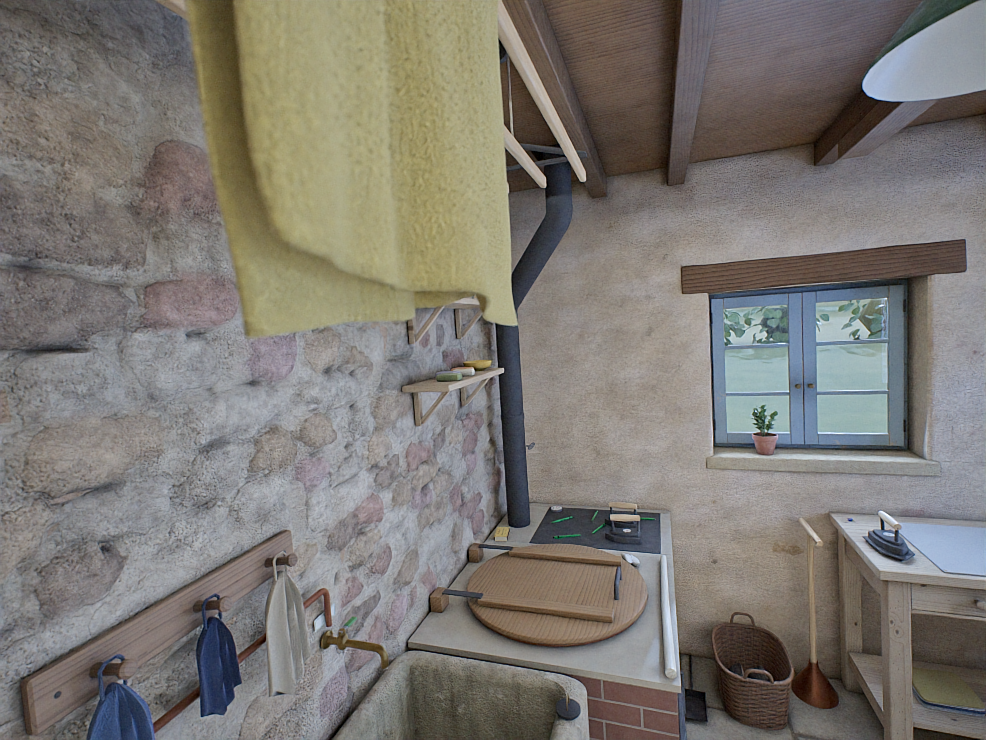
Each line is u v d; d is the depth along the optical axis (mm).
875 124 1639
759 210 2401
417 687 1541
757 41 1402
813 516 2446
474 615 1792
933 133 2156
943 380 2234
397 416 1703
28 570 727
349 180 253
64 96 781
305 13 208
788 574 2514
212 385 1021
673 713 1406
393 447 1693
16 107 714
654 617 1713
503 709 1452
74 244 775
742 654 2528
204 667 886
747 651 2520
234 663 933
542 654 1558
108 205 844
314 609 1249
